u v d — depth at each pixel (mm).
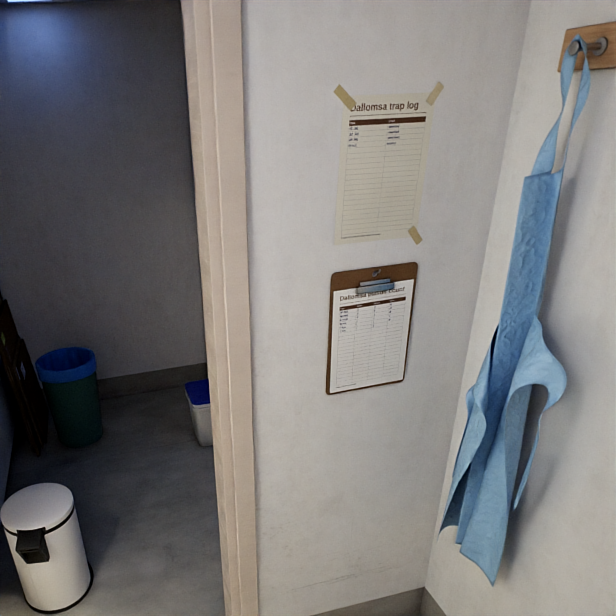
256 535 1581
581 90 957
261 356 1311
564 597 1262
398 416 1501
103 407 3443
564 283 1119
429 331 1395
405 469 1602
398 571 1813
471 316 1404
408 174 1187
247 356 1286
